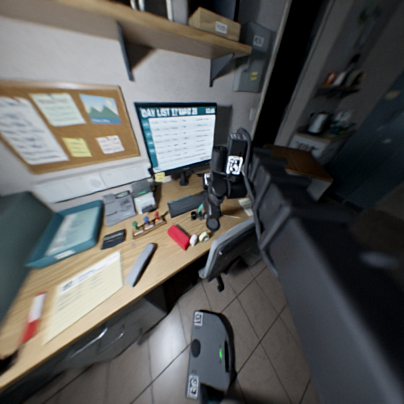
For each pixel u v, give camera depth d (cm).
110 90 53.0
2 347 32.8
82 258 50.4
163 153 64.4
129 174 72.6
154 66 57.6
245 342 86.2
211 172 26.6
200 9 42.9
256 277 117.0
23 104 43.3
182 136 65.1
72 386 71.0
